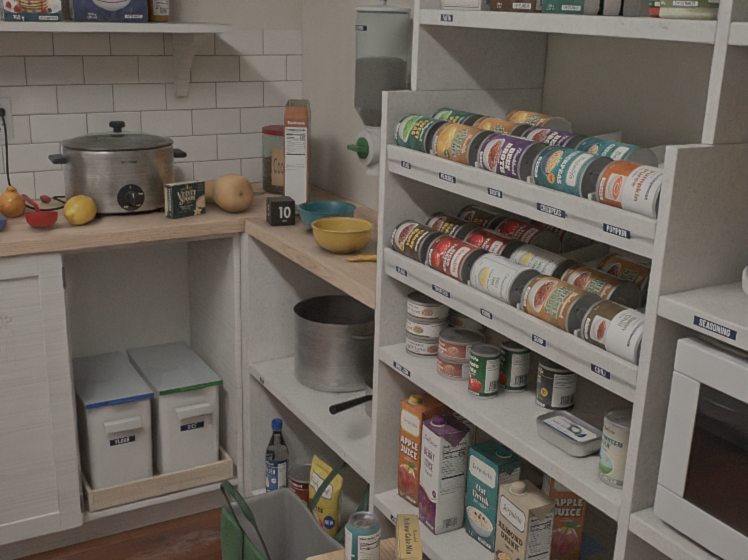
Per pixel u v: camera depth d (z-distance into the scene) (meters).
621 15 1.389
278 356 2.533
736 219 1.189
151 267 2.742
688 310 1.113
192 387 2.498
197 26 2.393
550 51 1.824
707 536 1.140
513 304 1.453
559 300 1.346
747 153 1.164
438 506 1.765
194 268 2.748
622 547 1.270
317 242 2.070
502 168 1.416
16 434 2.257
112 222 2.301
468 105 1.773
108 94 2.552
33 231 2.191
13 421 2.244
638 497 1.249
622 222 1.196
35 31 2.200
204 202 2.413
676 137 1.571
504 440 1.486
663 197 1.125
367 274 1.928
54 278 2.190
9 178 2.373
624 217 1.191
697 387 1.124
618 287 1.362
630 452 1.232
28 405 2.252
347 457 2.018
